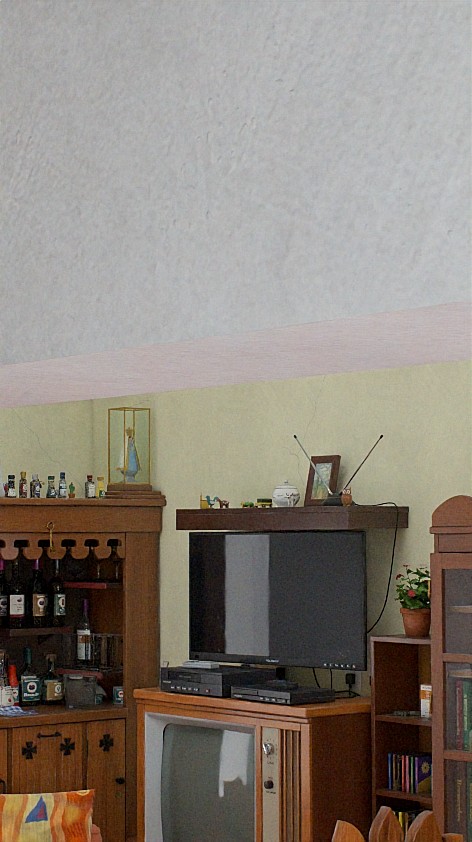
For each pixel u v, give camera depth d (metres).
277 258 0.742
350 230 0.708
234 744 6.435
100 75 0.848
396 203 0.688
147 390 1.070
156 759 6.773
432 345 0.816
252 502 6.734
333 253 0.715
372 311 0.696
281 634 6.578
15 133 0.906
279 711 6.146
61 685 7.518
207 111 0.783
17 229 0.901
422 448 6.379
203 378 0.988
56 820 6.348
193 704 6.523
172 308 0.797
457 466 6.242
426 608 6.160
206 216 0.781
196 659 6.869
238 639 6.723
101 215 0.843
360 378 6.645
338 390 6.736
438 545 5.786
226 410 7.256
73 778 7.210
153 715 6.742
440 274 0.668
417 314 0.698
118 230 0.832
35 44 0.894
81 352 0.852
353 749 6.178
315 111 0.727
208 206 0.780
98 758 7.294
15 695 7.370
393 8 0.694
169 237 0.801
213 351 0.839
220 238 0.772
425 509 6.356
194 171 0.788
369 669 6.535
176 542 7.483
